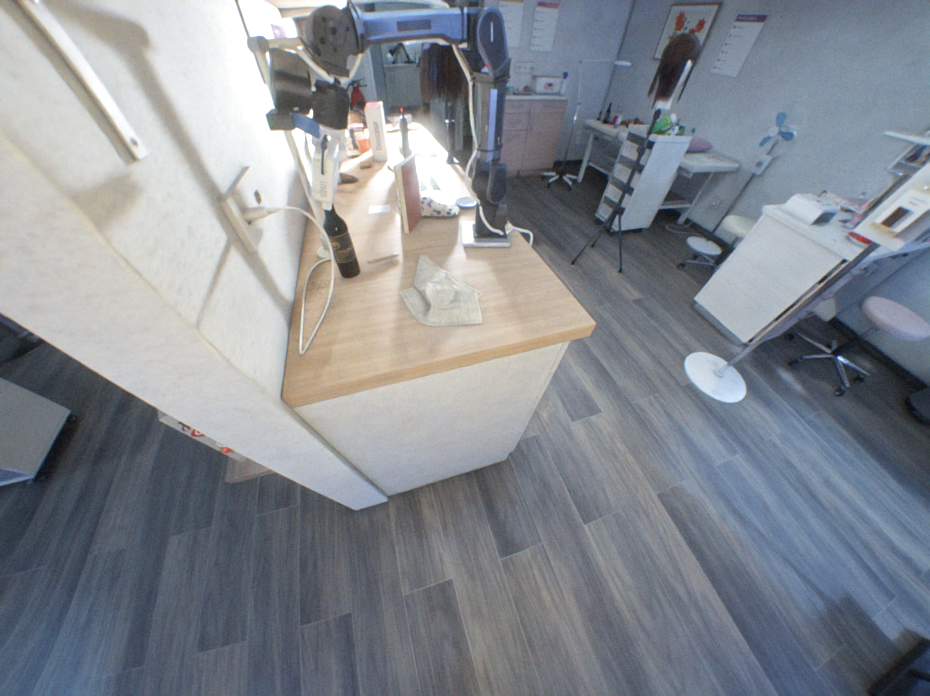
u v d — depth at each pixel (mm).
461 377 570
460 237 776
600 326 1829
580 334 580
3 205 152
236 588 937
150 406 1397
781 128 1750
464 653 856
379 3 5256
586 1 2558
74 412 1352
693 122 2501
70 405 1378
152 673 761
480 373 580
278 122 394
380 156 1197
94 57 194
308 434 530
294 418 483
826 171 1725
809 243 1257
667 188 2424
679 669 814
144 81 248
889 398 1486
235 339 357
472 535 1081
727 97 2170
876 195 1527
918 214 696
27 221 163
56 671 739
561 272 2207
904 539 1014
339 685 792
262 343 428
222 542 1028
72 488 1105
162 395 335
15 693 708
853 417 1405
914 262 1442
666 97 1397
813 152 1762
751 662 810
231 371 344
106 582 903
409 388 543
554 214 2875
